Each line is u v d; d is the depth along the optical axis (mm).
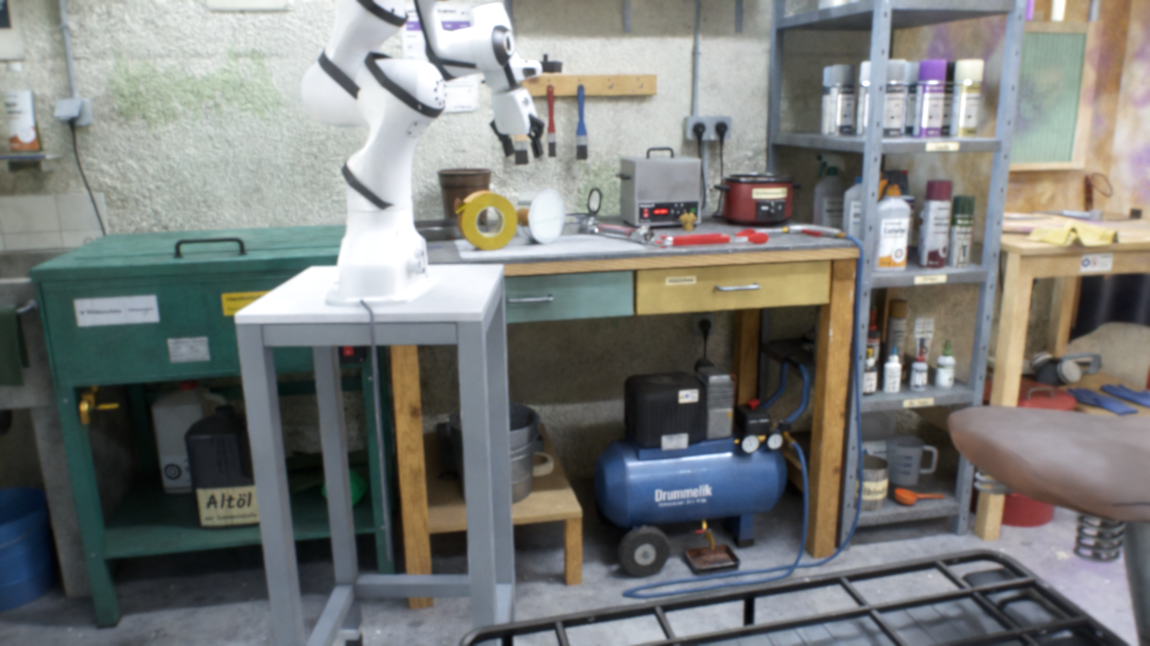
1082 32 2559
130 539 2022
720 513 2258
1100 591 2095
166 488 2261
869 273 2116
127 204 2305
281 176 2368
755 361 2722
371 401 1993
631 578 2198
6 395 1909
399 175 1403
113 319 1831
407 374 1922
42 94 2194
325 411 1712
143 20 2201
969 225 2194
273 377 1357
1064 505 545
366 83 1344
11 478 2423
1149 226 2446
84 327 1823
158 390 2443
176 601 2111
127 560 2305
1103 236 2182
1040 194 2697
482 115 2436
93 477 1932
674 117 2553
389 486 2297
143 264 1811
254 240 2079
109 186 2284
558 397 2701
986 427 624
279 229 2259
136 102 2247
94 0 2167
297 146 2358
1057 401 2366
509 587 1794
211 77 2267
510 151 2017
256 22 2259
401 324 1304
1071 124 2633
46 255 2251
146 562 2295
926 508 2338
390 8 1346
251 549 2361
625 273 1958
